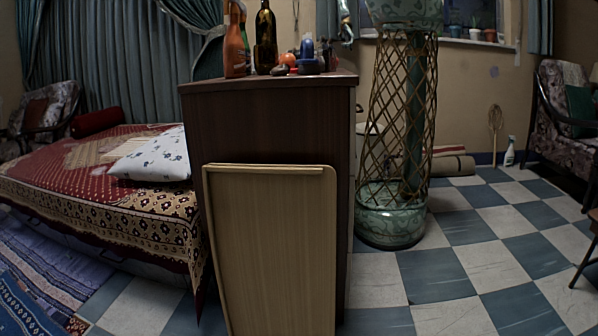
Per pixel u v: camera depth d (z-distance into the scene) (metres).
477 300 0.714
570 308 0.527
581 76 1.309
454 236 1.091
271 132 0.572
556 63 1.357
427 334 0.635
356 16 1.573
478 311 0.669
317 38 1.663
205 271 0.654
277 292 0.573
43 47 1.858
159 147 0.816
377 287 0.861
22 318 0.421
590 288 0.554
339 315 0.707
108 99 1.937
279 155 0.584
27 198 0.744
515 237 0.986
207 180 0.548
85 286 0.701
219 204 0.561
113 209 0.657
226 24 1.778
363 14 3.648
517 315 0.599
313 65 0.595
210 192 0.560
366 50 1.756
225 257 0.575
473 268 0.869
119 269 0.852
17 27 1.661
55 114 1.548
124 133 1.537
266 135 0.575
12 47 1.678
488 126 1.808
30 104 1.602
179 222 0.636
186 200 0.691
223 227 0.566
